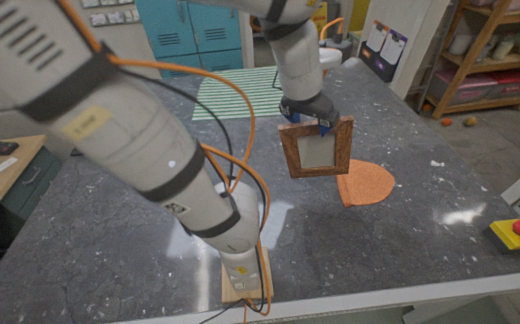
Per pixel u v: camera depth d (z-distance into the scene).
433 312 1.000
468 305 1.265
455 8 1.850
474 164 1.935
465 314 1.239
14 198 1.173
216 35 1.518
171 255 0.668
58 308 0.591
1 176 1.138
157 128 0.227
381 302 0.557
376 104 1.116
